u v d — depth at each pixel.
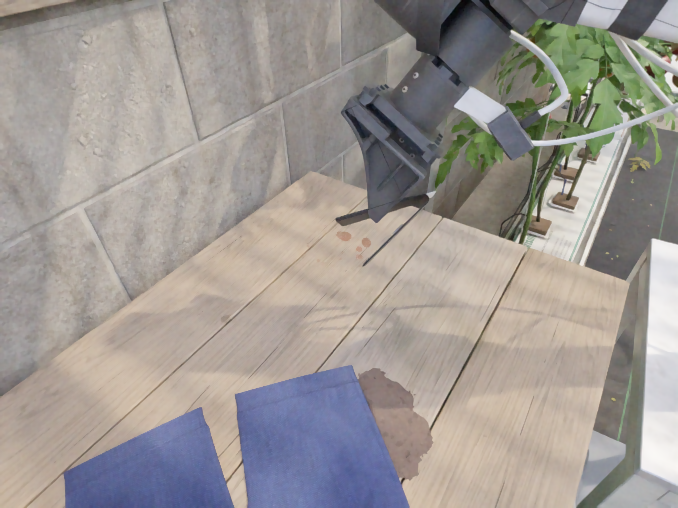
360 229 0.739
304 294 0.628
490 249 0.692
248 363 0.541
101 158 0.545
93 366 0.544
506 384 0.511
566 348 0.547
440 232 0.728
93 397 0.511
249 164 0.777
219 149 0.705
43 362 0.581
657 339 0.584
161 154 0.617
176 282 0.653
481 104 0.393
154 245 0.666
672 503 0.469
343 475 0.435
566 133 1.201
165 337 0.575
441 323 0.582
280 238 0.726
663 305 0.628
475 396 0.500
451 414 0.484
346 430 0.468
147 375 0.532
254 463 0.446
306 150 0.908
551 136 2.777
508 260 0.672
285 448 0.457
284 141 0.844
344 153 1.054
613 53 0.703
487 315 0.590
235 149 0.735
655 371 0.547
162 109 0.591
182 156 0.651
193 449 0.459
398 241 0.713
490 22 0.351
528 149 0.389
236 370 0.534
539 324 0.576
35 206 0.500
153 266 0.679
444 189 1.870
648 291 0.652
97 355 0.556
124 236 0.615
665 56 1.042
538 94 2.896
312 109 0.873
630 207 2.177
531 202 1.114
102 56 0.500
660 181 2.348
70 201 0.532
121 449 0.461
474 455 0.450
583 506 0.590
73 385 0.524
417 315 0.593
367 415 0.479
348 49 0.901
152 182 0.621
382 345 0.557
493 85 1.905
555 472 0.435
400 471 0.438
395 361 0.538
